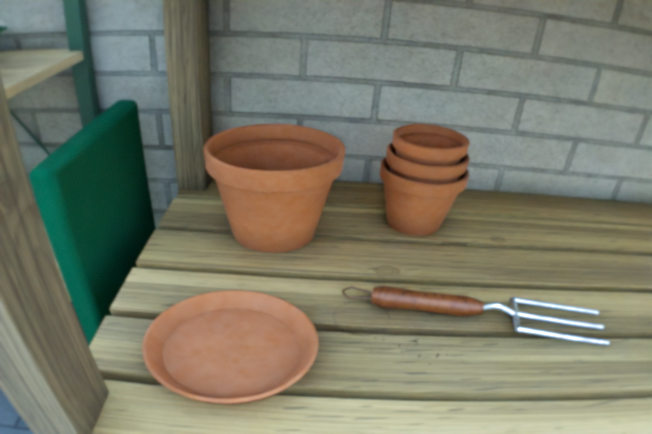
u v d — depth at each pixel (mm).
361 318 576
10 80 563
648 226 821
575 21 688
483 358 529
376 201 819
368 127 818
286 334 535
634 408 468
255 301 566
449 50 730
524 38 712
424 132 715
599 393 494
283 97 787
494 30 706
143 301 576
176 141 760
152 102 793
